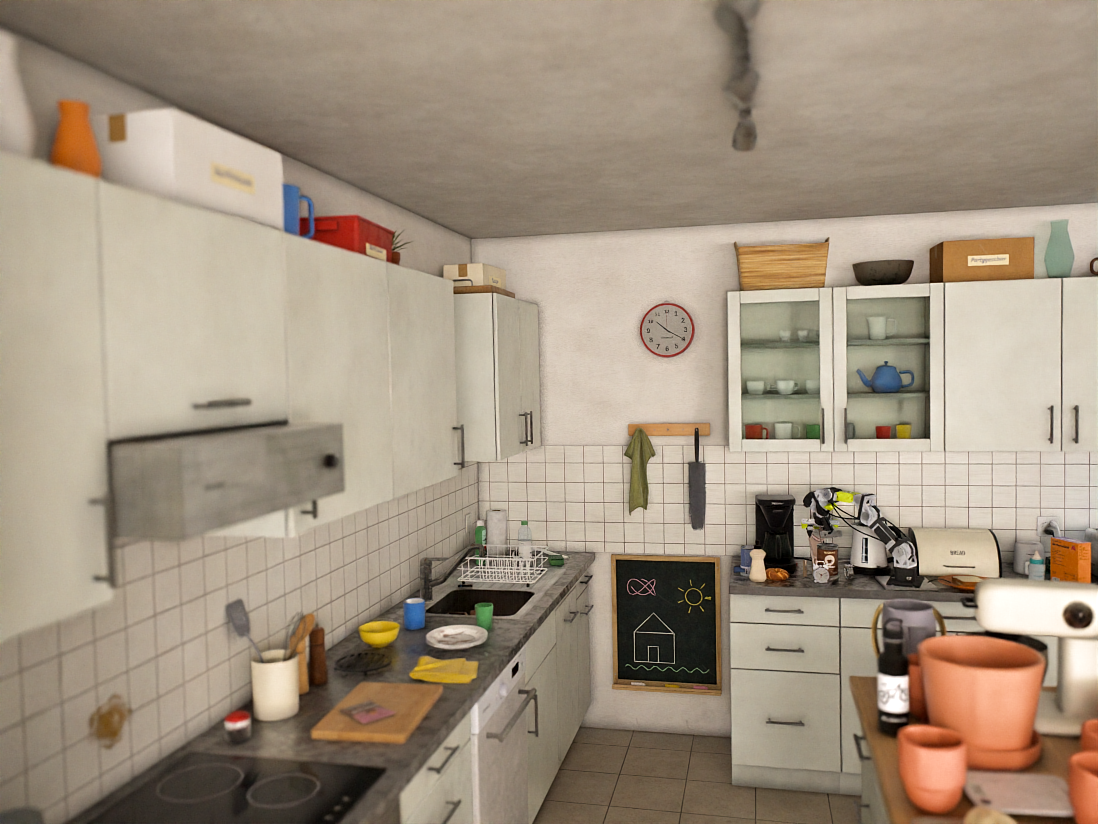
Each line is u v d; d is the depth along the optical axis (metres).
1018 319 3.694
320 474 1.945
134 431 1.567
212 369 1.794
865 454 4.183
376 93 2.180
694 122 2.499
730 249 4.288
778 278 3.969
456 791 2.520
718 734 4.412
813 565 3.902
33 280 1.351
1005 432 3.725
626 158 2.906
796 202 3.751
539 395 4.510
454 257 4.323
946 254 3.792
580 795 3.829
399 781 2.020
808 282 3.949
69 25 1.724
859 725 3.696
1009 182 3.430
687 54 1.957
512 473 4.584
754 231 4.259
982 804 1.809
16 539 1.314
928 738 1.897
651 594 4.446
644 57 1.970
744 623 3.786
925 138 2.732
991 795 1.846
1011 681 1.961
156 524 1.490
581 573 4.139
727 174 3.179
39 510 1.357
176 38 1.801
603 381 4.461
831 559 3.871
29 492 1.339
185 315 1.711
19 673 1.740
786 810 3.661
